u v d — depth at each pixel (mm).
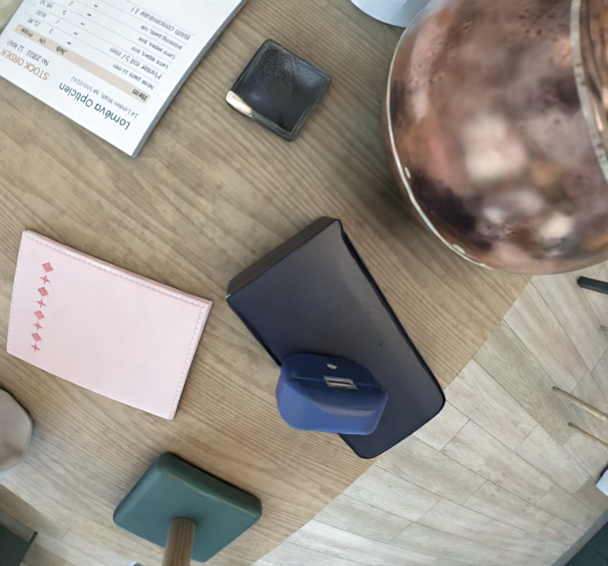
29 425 184
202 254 194
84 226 178
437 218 131
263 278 163
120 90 159
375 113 193
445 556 1455
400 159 131
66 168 169
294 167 192
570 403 1343
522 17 71
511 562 1673
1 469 143
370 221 206
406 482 1235
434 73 98
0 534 856
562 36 65
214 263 196
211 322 203
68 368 185
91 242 181
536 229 98
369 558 1333
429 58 99
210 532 212
